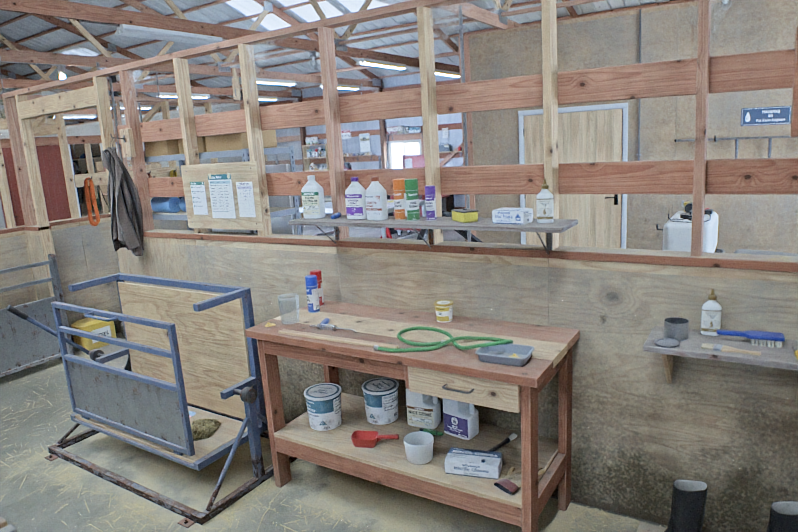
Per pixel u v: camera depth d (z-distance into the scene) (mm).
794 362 1961
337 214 3078
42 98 4613
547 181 2569
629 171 2461
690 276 2326
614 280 2493
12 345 4833
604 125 6576
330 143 3159
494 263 2779
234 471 3281
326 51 3064
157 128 4046
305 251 3406
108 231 5904
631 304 2475
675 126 6186
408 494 2972
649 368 2490
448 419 2880
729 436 2368
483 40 7114
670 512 2568
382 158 13542
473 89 2755
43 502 3051
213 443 3122
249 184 3523
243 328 3189
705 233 3929
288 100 14800
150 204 4258
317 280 3229
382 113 3049
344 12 10366
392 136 13433
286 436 2982
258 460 3113
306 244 3380
